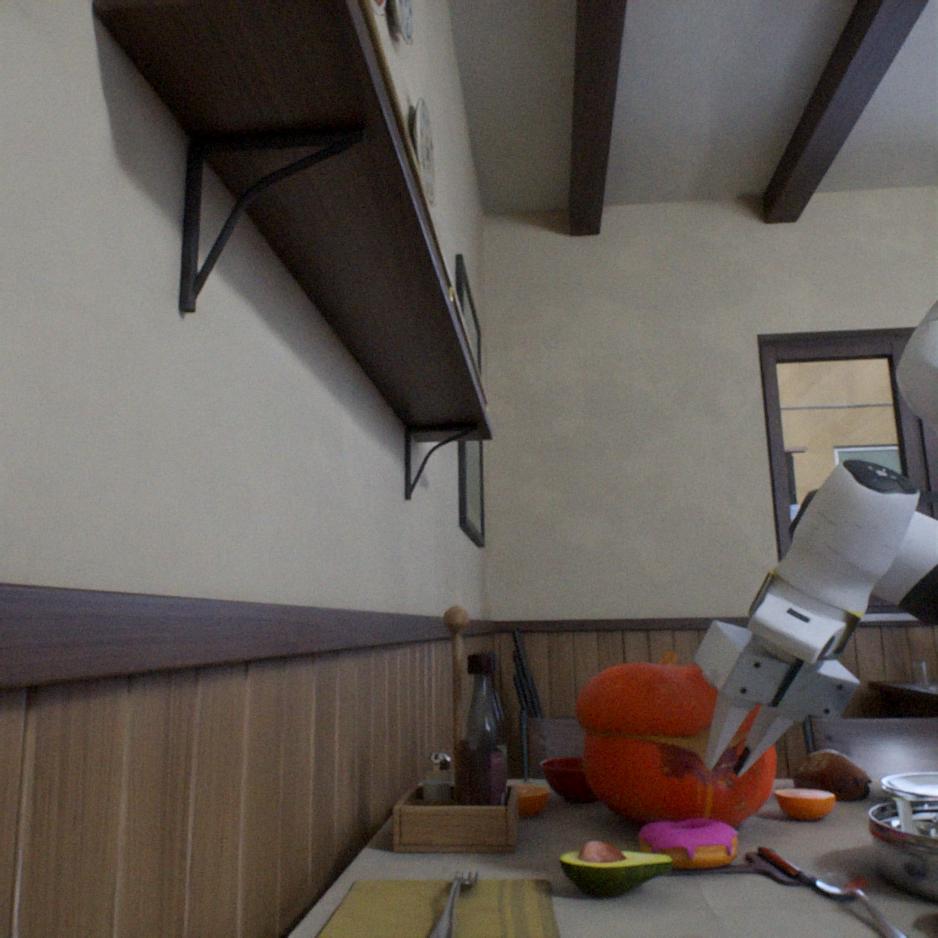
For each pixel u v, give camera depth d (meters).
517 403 4.019
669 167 3.840
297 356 0.951
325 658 1.022
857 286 3.985
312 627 0.897
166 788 0.598
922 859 0.767
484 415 1.576
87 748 0.497
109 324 0.541
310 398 0.996
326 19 0.546
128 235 0.571
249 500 0.781
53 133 0.486
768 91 3.307
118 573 0.540
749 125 3.530
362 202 0.779
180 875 0.613
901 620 3.633
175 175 0.649
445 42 2.692
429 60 2.262
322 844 0.978
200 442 0.676
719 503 3.836
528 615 3.811
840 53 2.998
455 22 2.896
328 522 1.056
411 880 0.844
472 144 3.625
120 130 0.565
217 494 0.706
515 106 3.368
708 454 3.886
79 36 0.518
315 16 0.543
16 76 0.453
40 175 0.472
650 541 3.829
